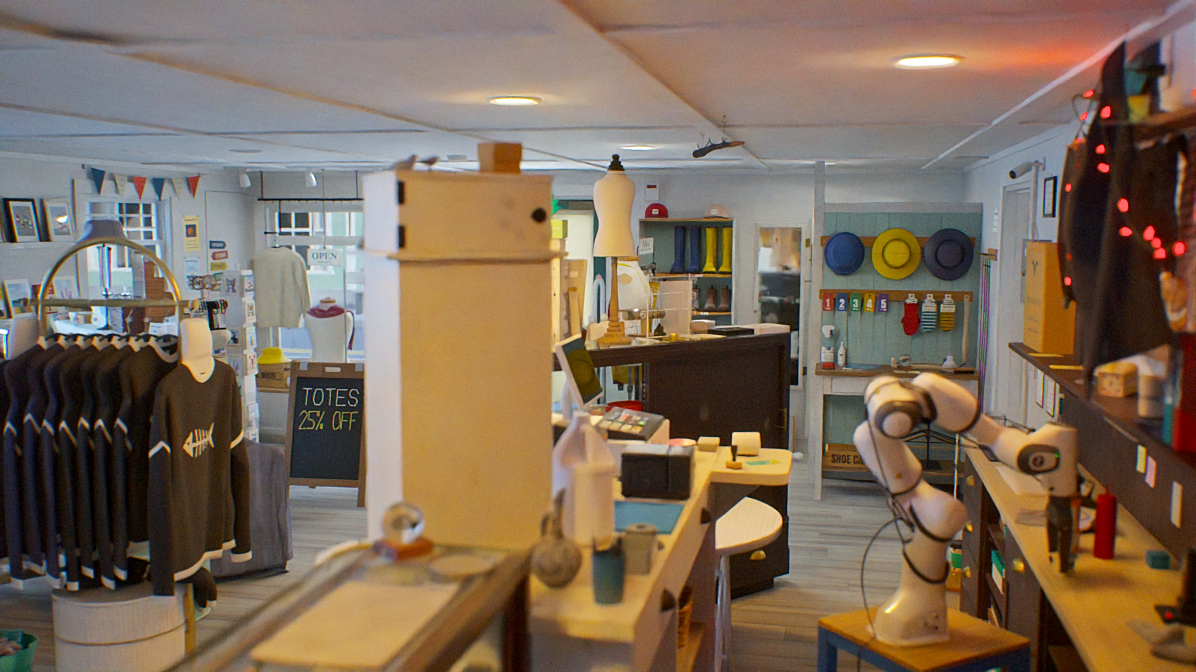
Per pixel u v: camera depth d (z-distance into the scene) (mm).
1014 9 2144
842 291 7436
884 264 7303
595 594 2127
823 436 7586
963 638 2856
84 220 7423
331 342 8996
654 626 2360
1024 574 3221
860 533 6429
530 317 2319
